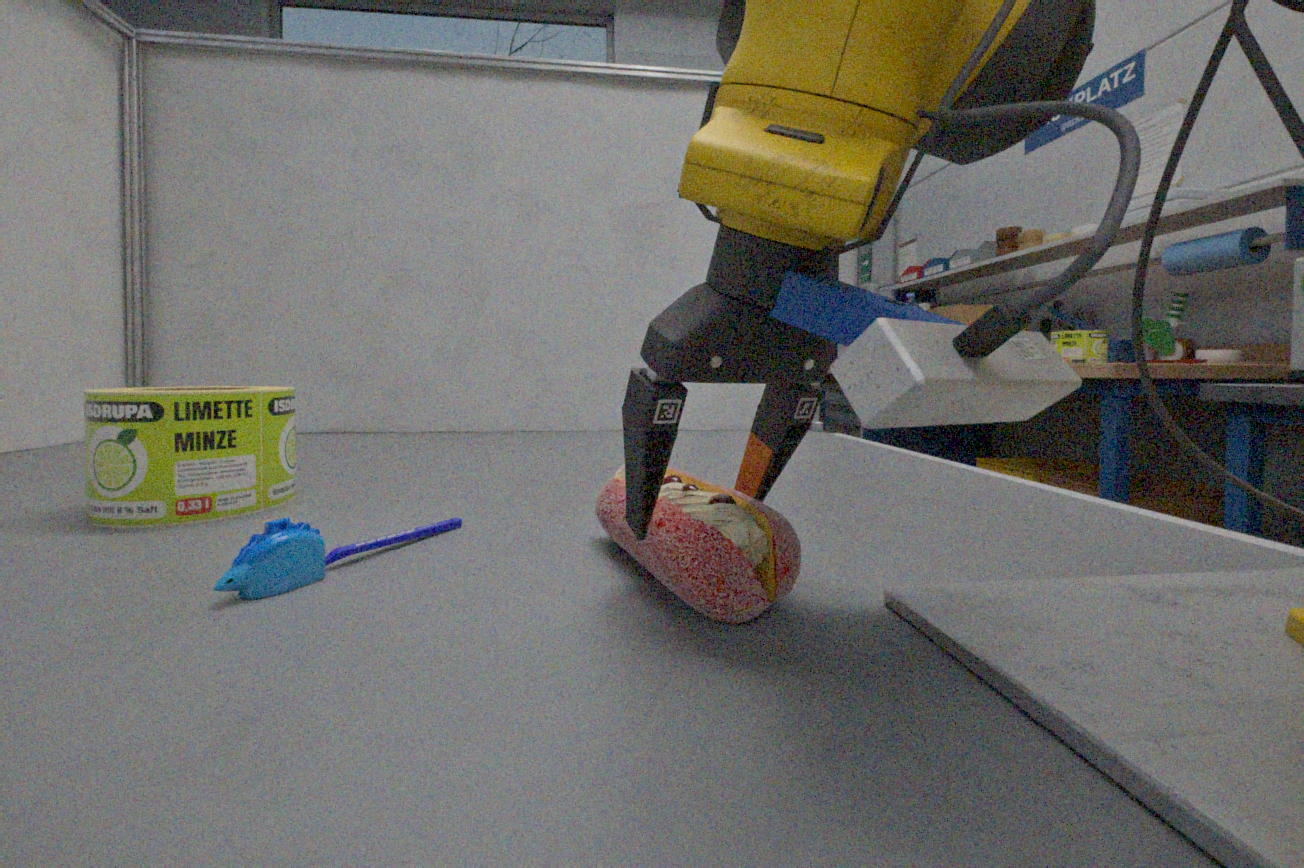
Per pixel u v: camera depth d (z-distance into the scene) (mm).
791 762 173
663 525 296
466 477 621
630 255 1109
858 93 201
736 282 250
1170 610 262
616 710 199
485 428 1074
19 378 796
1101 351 1691
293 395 514
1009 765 172
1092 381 1522
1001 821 151
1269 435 1729
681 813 153
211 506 439
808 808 155
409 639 249
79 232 889
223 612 276
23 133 801
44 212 830
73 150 877
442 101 1056
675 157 1113
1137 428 2151
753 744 181
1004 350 180
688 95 1111
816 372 292
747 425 1145
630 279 1110
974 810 154
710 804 156
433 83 1053
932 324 170
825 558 361
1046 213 2591
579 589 307
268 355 1025
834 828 148
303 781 163
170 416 423
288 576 302
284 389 494
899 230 3853
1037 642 230
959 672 225
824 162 175
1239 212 1706
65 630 256
